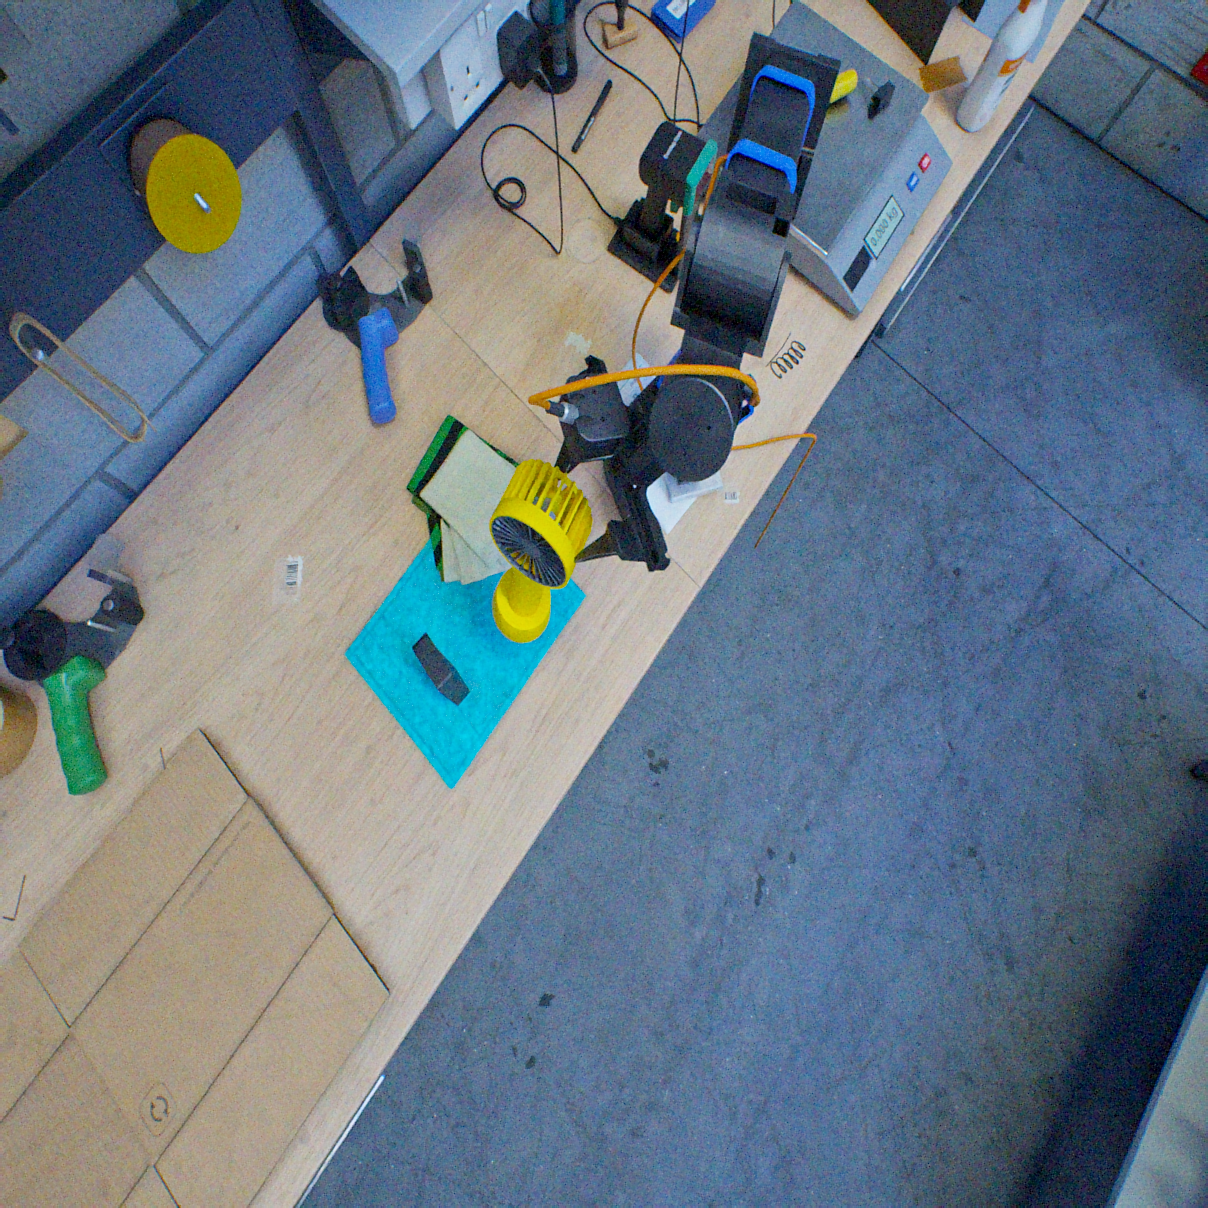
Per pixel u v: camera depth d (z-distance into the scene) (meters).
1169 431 1.929
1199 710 1.740
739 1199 1.494
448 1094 1.548
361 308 0.998
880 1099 1.537
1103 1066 1.551
